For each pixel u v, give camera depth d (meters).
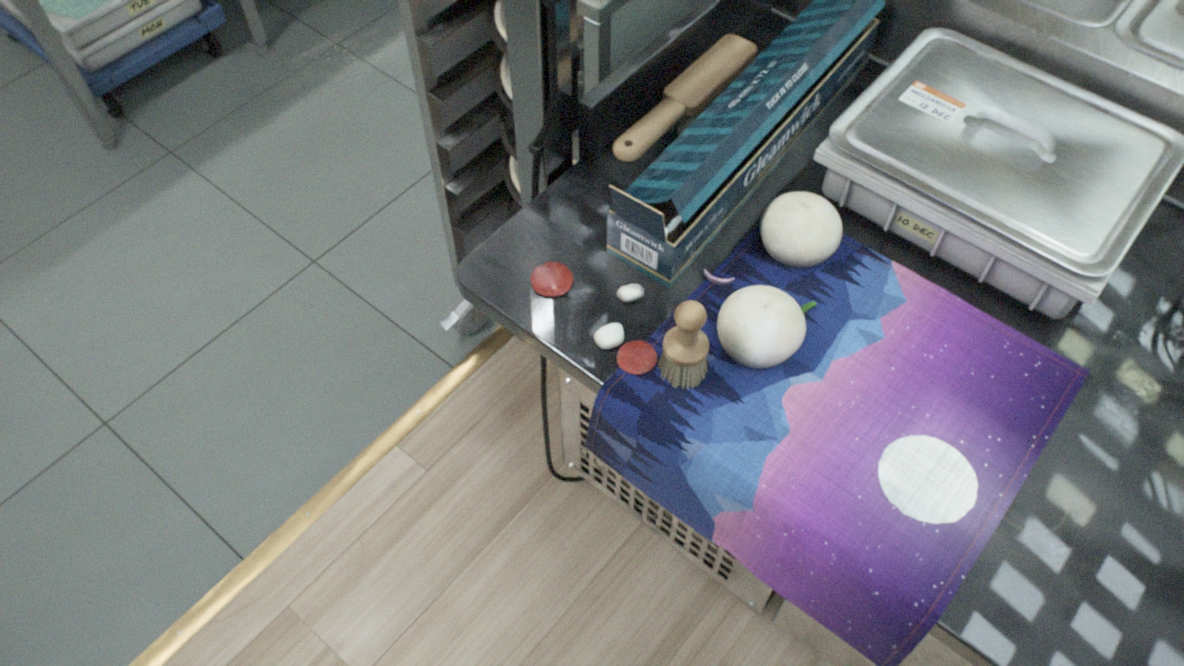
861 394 0.936
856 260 1.037
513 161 1.697
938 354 0.964
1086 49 1.048
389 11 2.691
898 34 1.191
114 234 2.203
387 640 1.655
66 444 1.882
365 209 2.249
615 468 0.994
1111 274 0.928
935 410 0.926
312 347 2.017
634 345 0.968
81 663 1.634
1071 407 0.930
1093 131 1.019
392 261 2.155
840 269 1.030
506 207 1.933
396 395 1.947
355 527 1.778
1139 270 1.030
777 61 1.075
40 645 1.652
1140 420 0.921
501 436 1.891
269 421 1.912
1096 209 0.953
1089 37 1.060
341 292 2.103
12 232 2.208
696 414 0.921
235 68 2.548
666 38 1.114
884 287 1.014
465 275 1.027
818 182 1.108
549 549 1.753
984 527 0.854
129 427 1.905
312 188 2.289
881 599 0.828
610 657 1.638
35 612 1.686
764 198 1.093
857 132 1.018
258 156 2.352
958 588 0.820
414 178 2.308
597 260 1.039
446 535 1.769
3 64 2.558
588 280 1.023
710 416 0.920
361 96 2.481
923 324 0.985
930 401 0.932
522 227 1.067
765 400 0.933
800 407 0.927
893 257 1.041
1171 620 0.807
